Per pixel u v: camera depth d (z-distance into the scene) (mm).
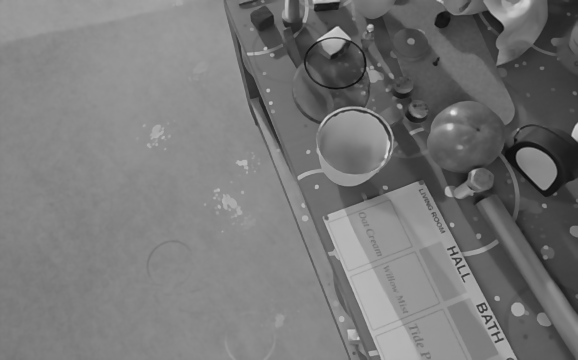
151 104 1439
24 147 1390
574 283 414
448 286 412
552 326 400
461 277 414
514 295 412
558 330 379
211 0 1602
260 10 529
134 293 1208
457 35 524
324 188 457
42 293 1214
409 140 454
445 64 509
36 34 1562
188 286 1211
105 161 1364
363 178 384
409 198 446
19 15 1597
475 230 436
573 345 369
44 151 1383
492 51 518
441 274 416
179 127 1404
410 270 418
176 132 1397
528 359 390
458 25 530
